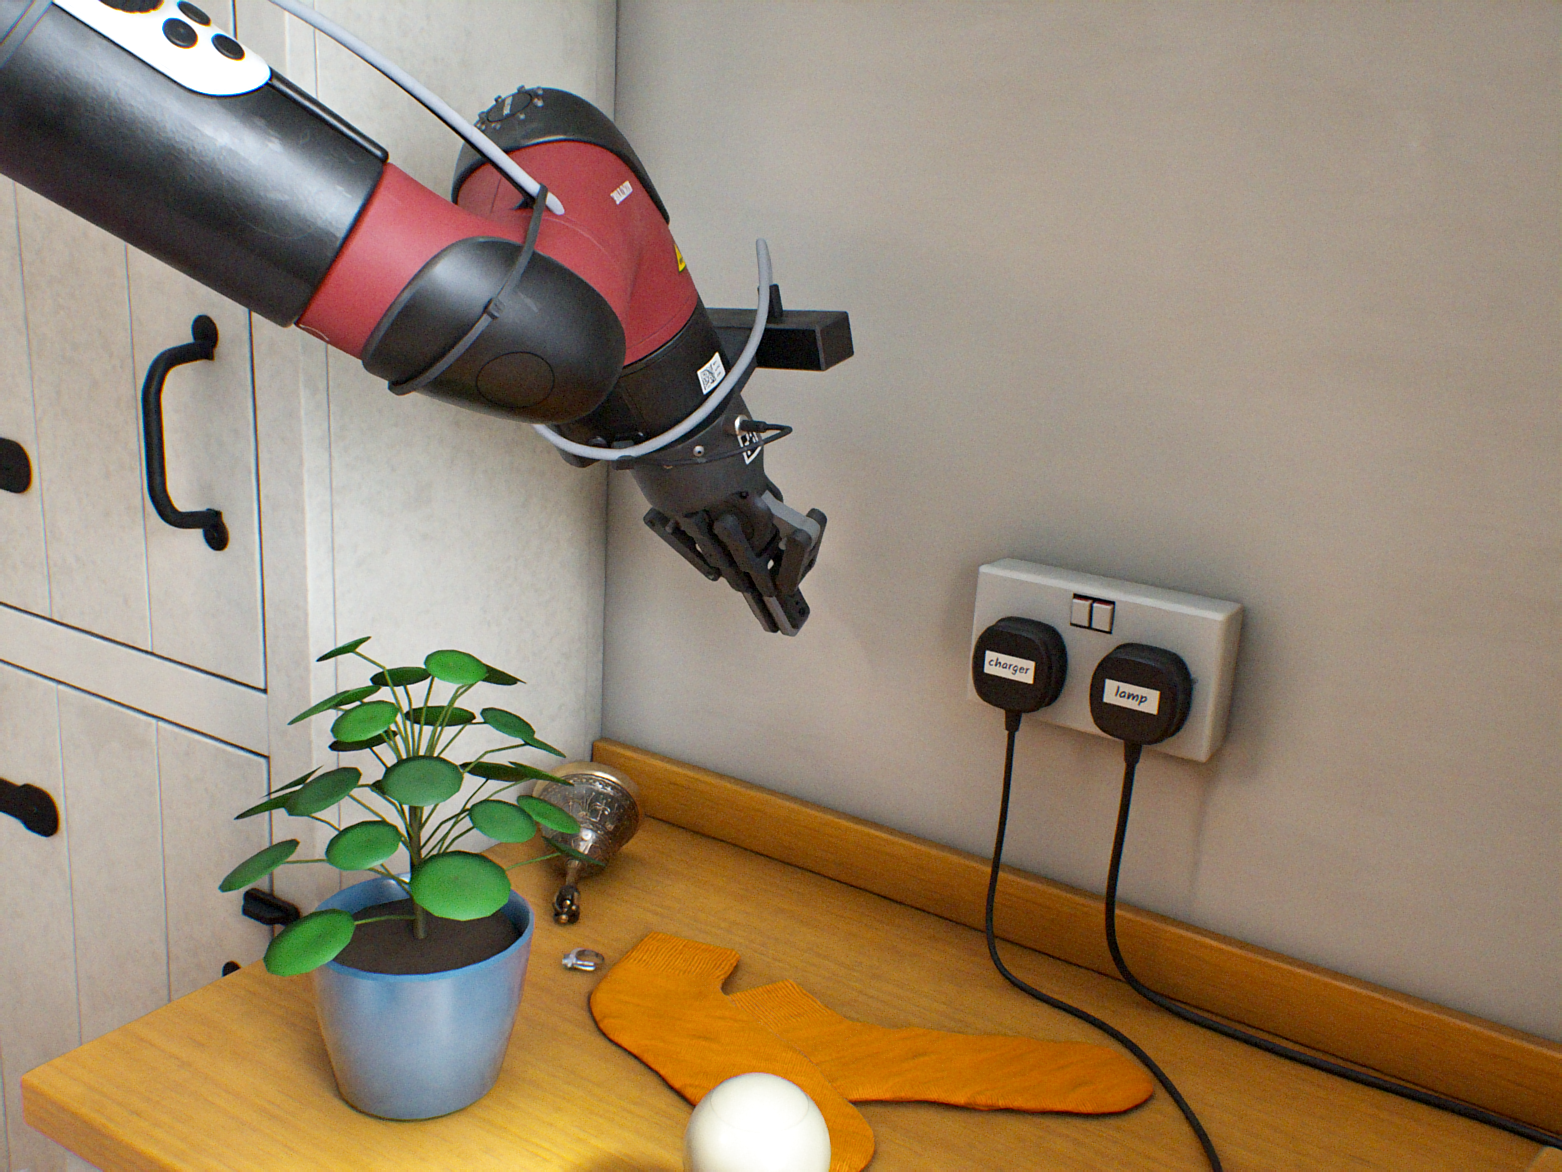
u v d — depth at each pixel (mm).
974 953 974
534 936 967
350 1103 791
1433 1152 808
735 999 893
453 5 912
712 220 1021
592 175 727
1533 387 775
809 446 1015
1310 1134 816
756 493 871
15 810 1129
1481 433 792
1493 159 765
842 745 1049
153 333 936
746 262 1013
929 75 917
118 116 576
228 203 596
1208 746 869
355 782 728
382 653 965
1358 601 842
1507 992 841
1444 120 773
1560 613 789
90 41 569
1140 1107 830
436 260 626
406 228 622
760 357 889
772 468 1035
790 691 1064
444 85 918
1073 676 903
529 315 649
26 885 1147
